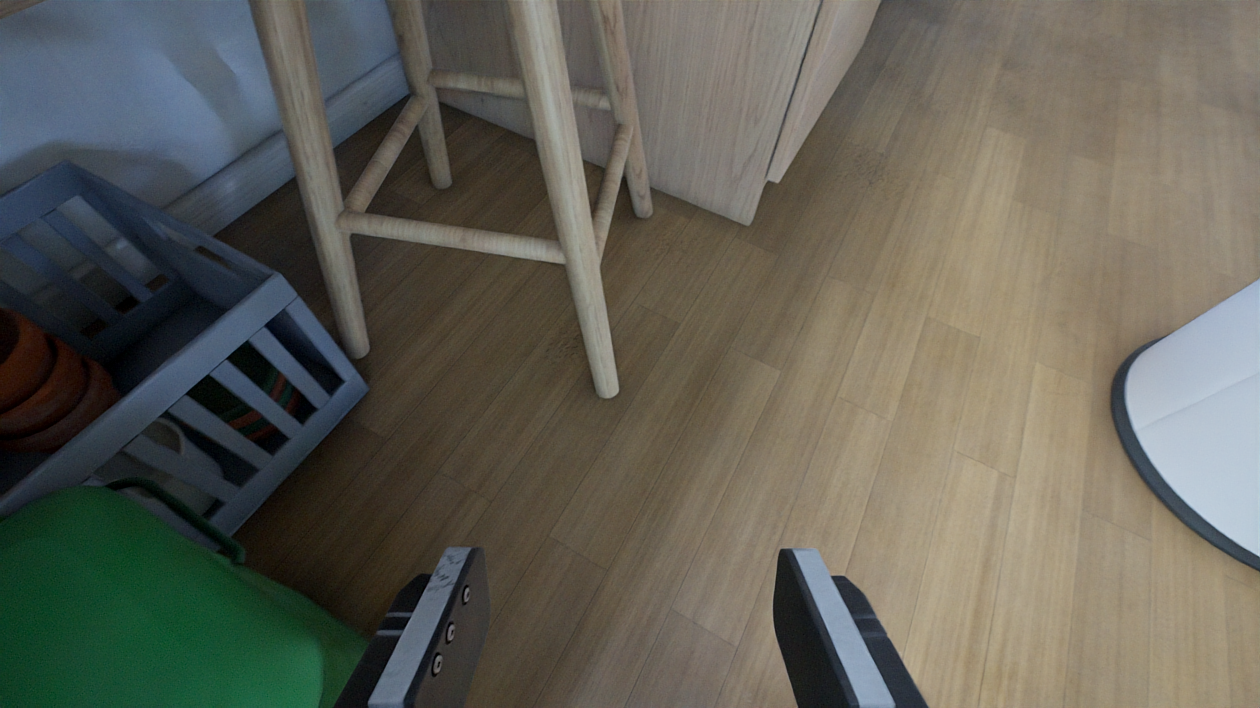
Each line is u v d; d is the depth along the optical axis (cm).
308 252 71.6
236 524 52.1
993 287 74.0
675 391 63.1
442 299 68.5
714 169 73.3
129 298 66.4
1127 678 49.4
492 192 79.3
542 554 52.7
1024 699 48.1
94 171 58.9
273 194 77.0
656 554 53.2
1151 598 53.2
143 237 57.0
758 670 48.4
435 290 69.2
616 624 49.8
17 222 48.8
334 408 57.3
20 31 49.6
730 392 63.3
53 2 50.7
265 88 71.0
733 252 75.2
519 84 60.7
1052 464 60.4
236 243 71.8
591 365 58.4
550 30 34.3
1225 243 80.8
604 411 61.3
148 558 28.1
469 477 56.5
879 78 100.1
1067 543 55.7
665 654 48.7
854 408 63.0
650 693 47.0
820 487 57.7
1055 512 57.4
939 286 73.6
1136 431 60.9
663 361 65.2
